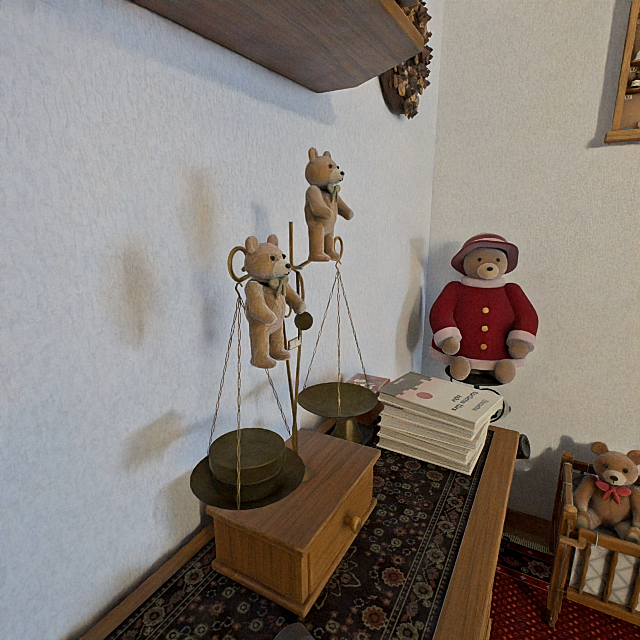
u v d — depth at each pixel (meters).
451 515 0.576
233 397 0.608
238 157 0.557
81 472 0.414
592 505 1.217
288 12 0.421
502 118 1.256
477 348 1.165
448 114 1.327
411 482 0.647
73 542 0.415
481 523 0.565
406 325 1.328
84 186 0.383
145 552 0.498
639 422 1.253
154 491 0.499
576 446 1.355
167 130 0.454
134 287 0.441
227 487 0.390
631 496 1.166
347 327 0.932
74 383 0.397
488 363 1.157
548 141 1.212
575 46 1.135
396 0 0.510
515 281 1.337
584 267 1.236
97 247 0.400
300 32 0.468
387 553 0.512
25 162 0.339
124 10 0.396
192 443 0.546
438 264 1.445
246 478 0.383
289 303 0.368
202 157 0.502
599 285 1.228
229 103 0.531
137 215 0.434
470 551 0.518
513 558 1.370
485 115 1.276
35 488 0.376
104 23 0.381
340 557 0.497
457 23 1.260
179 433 0.523
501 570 1.323
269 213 0.631
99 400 0.422
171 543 0.534
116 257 0.419
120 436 0.448
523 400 1.405
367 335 1.044
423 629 0.418
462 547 0.525
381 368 1.166
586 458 1.348
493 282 1.166
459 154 1.336
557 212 1.239
